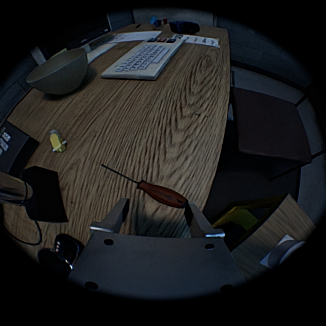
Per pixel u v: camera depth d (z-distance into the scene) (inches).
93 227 4.00
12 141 10.34
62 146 10.81
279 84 54.32
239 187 36.83
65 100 14.09
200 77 14.04
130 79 14.48
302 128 21.76
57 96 14.67
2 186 4.59
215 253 2.96
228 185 37.34
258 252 11.64
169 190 8.81
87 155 11.03
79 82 13.80
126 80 14.46
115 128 11.85
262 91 51.58
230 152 41.09
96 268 2.12
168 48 15.80
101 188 9.93
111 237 3.45
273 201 16.33
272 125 22.32
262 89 52.16
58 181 10.17
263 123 22.56
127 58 15.44
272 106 24.16
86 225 8.83
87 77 15.63
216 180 38.17
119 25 29.63
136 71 13.80
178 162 10.38
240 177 37.92
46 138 12.11
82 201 9.58
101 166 10.59
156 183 9.88
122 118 12.22
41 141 12.03
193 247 3.28
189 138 11.07
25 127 13.18
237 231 23.79
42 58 11.52
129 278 1.99
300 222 12.26
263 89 52.17
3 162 9.45
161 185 9.80
